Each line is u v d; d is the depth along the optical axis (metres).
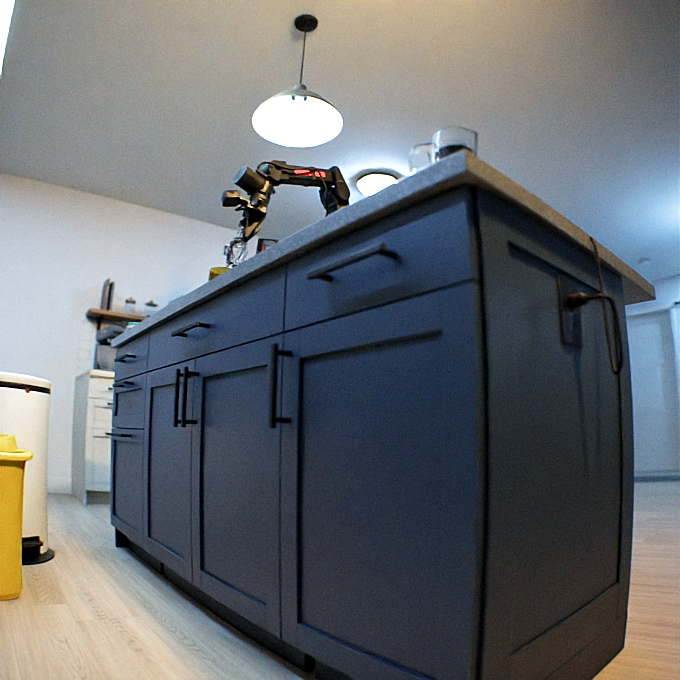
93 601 1.205
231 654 0.988
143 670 0.841
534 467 0.711
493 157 3.327
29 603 1.079
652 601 1.185
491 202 0.721
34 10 1.772
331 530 0.828
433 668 0.616
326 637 0.787
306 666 0.929
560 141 3.045
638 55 2.118
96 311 3.486
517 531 0.663
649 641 0.921
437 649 0.619
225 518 1.122
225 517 1.123
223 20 2.063
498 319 0.682
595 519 0.846
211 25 2.089
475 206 0.702
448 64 2.404
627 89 2.411
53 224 3.504
